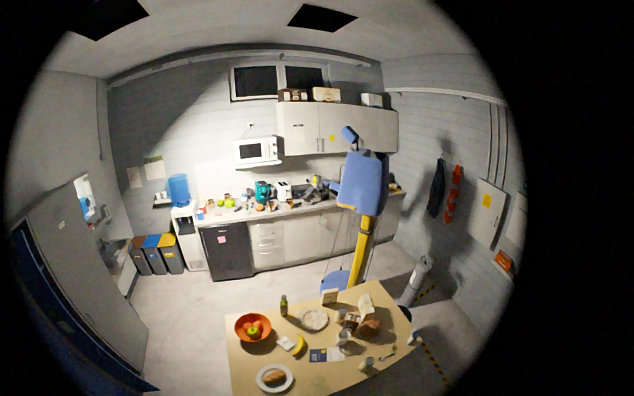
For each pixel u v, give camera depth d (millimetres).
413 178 2355
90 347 571
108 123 2013
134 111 2059
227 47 1972
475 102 883
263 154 2229
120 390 646
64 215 821
